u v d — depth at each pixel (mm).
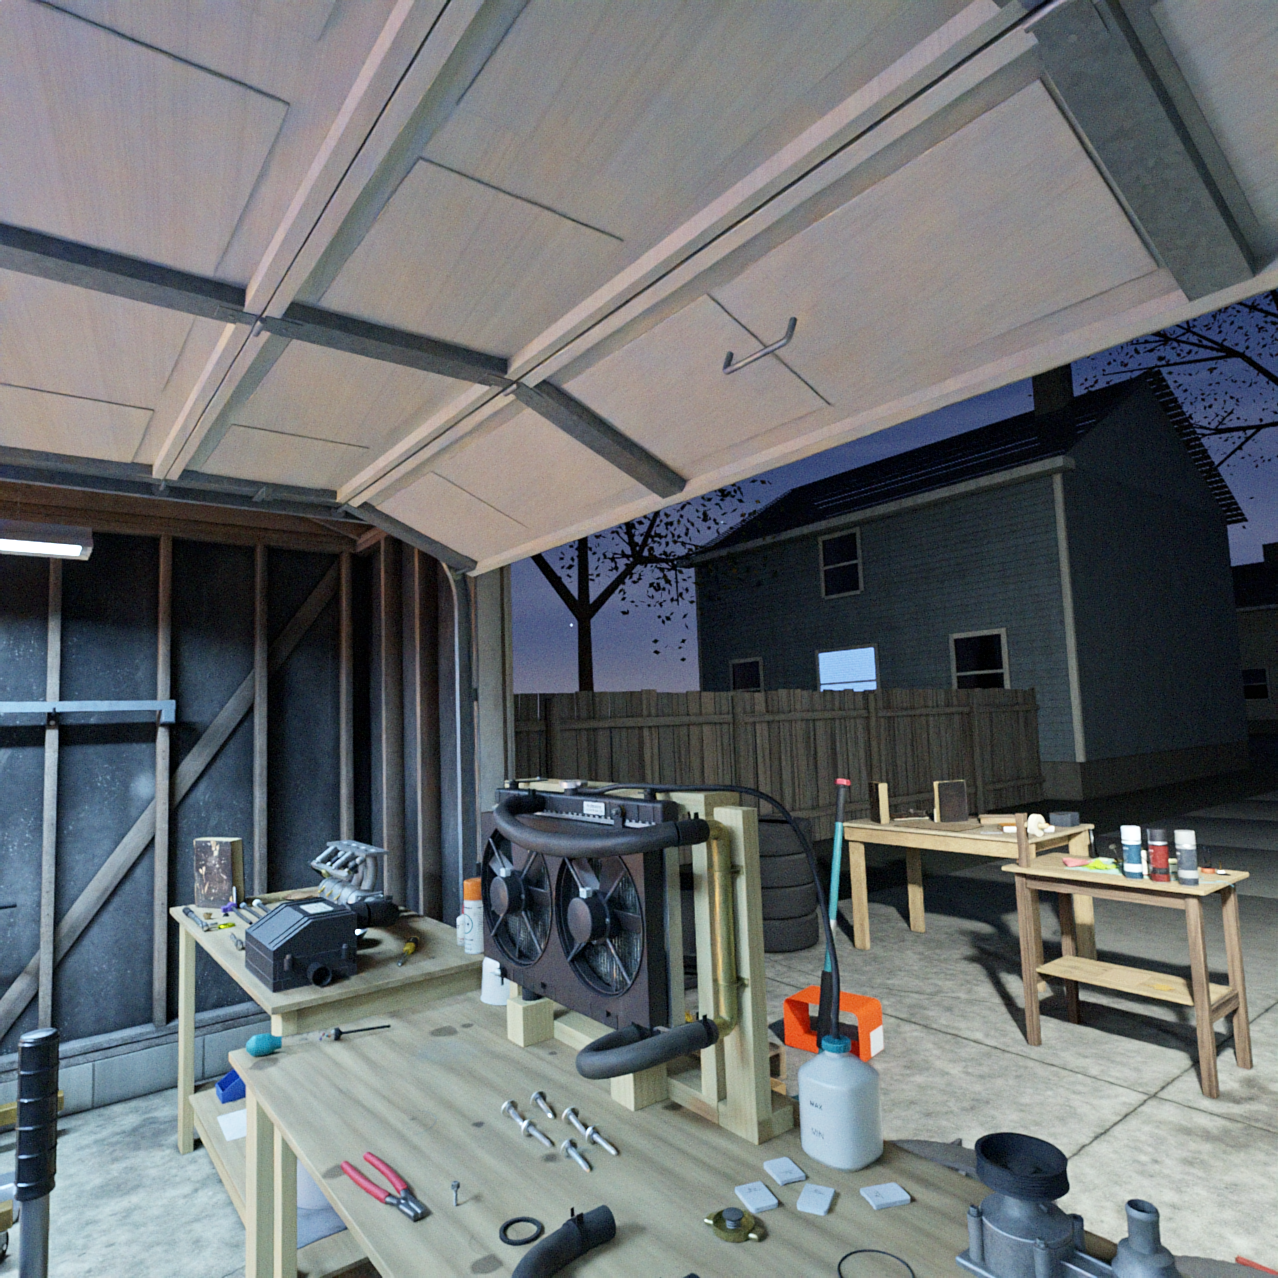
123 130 1082
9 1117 3025
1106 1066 3407
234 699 3880
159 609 3704
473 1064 1708
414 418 2132
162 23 928
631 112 1084
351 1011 2071
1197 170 1027
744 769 8972
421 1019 1985
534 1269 1000
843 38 978
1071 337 1340
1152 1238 904
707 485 2034
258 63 988
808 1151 1295
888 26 969
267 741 3972
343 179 1154
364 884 2792
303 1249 2075
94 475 2386
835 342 1508
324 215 1229
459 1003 2090
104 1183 2793
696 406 1798
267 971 2078
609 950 1533
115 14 915
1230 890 3391
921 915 5584
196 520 3786
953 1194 1186
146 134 1091
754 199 1229
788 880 5255
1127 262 1200
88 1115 3308
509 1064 1701
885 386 1585
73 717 3509
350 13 924
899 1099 3185
